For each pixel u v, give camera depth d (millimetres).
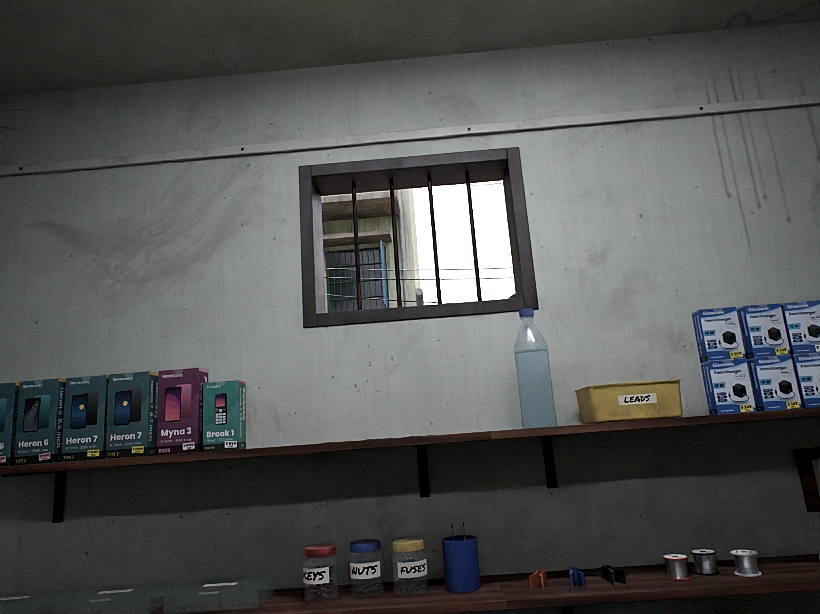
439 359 1482
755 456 1395
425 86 1655
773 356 1250
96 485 1453
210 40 1545
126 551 1415
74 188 1636
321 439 1452
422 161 1600
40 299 1568
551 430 1216
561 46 1662
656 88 1620
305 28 1526
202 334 1525
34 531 1435
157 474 1452
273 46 1586
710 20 1608
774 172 1550
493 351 1480
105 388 1312
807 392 1232
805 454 1378
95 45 1533
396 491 1416
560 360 1467
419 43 1616
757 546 1351
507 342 1483
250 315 1531
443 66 1666
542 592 1184
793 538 1352
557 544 1373
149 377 1307
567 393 1448
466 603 1151
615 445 1416
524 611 1344
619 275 1508
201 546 1409
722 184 1549
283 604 1235
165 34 1511
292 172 1615
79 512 1440
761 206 1531
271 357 1503
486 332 1491
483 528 1388
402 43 1611
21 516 1445
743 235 1516
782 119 1582
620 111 1609
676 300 1487
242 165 1627
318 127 1642
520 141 1604
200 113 1670
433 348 1489
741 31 1646
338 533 1401
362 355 1493
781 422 1409
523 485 1405
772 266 1494
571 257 1524
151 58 1598
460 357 1480
